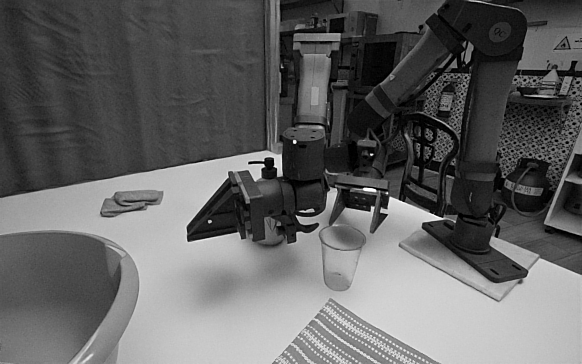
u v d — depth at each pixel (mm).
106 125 871
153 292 464
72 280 386
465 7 427
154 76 909
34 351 365
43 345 372
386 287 483
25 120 765
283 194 424
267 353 370
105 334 241
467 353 374
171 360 359
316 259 549
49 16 731
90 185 857
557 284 496
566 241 1986
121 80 863
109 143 889
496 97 452
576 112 2235
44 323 388
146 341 383
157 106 941
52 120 792
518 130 2544
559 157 2371
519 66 2444
